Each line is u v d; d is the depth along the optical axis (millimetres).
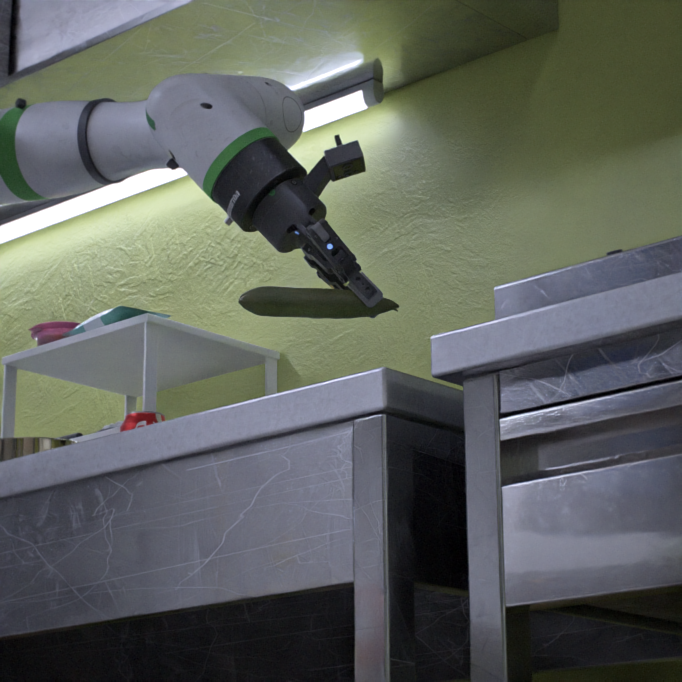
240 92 2162
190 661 2720
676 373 1530
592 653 2258
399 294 2639
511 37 2564
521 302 1683
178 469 1831
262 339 2807
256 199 2080
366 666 1612
